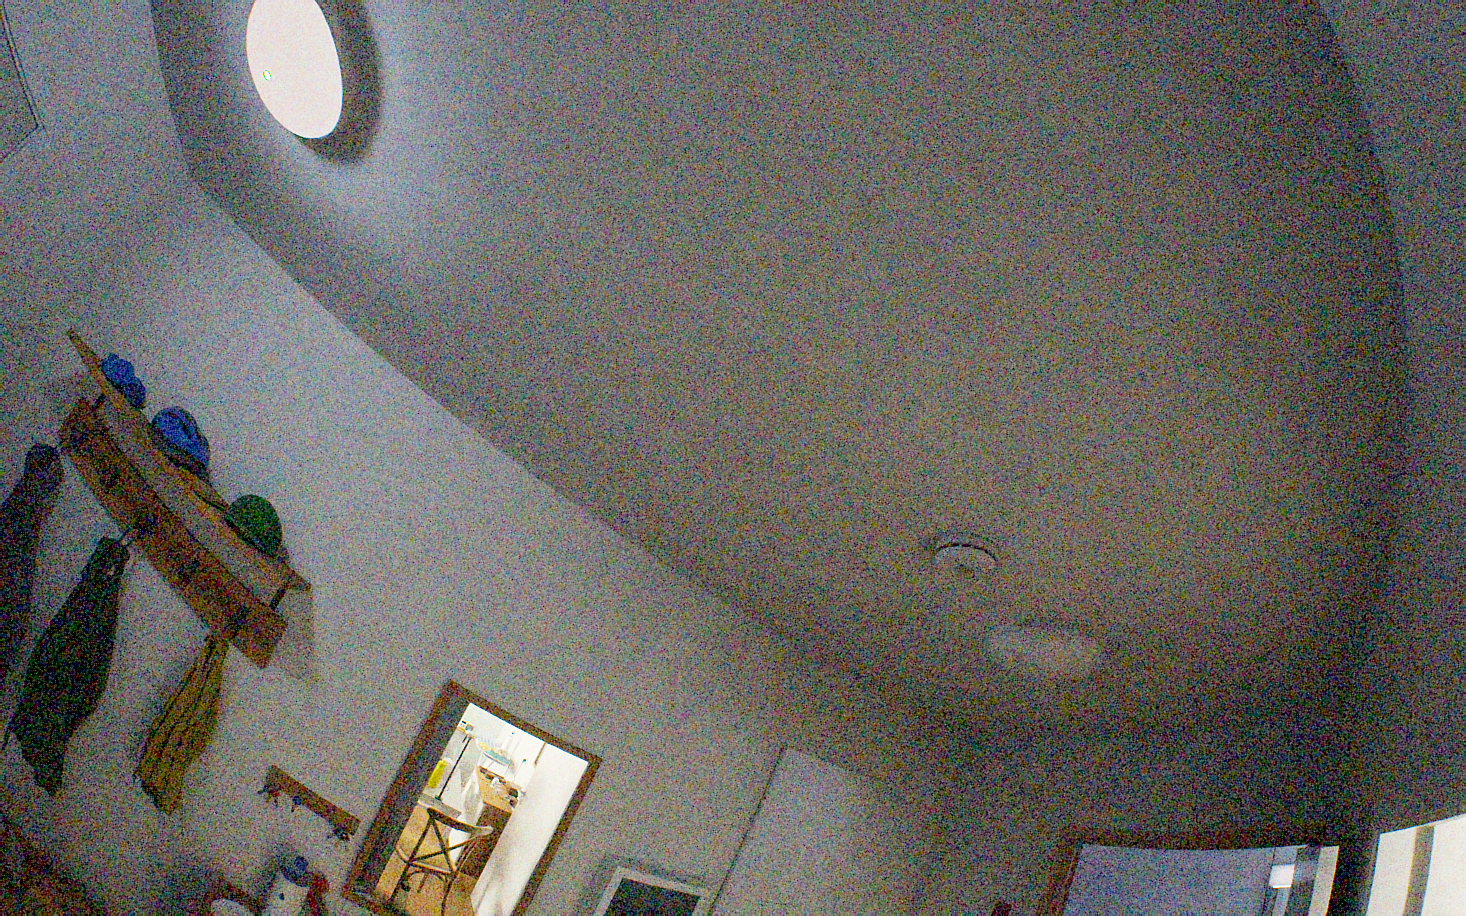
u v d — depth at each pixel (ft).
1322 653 1.728
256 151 2.157
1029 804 4.702
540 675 3.813
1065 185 1.040
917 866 5.073
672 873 3.606
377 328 3.420
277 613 2.757
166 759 1.542
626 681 4.191
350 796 2.565
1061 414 1.612
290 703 2.577
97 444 1.946
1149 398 1.371
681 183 1.538
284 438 3.168
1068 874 3.616
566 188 1.716
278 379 3.237
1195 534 1.686
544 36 1.218
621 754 3.916
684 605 4.745
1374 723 1.009
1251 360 1.050
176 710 1.757
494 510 4.068
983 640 3.397
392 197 2.098
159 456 1.981
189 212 2.826
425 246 2.328
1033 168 1.051
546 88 1.382
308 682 2.729
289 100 1.418
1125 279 1.137
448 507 3.851
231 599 2.509
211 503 2.355
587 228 1.845
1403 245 0.452
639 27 1.130
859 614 3.858
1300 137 0.552
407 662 3.254
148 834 1.235
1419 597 0.647
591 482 3.879
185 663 2.114
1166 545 1.827
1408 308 0.531
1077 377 1.467
